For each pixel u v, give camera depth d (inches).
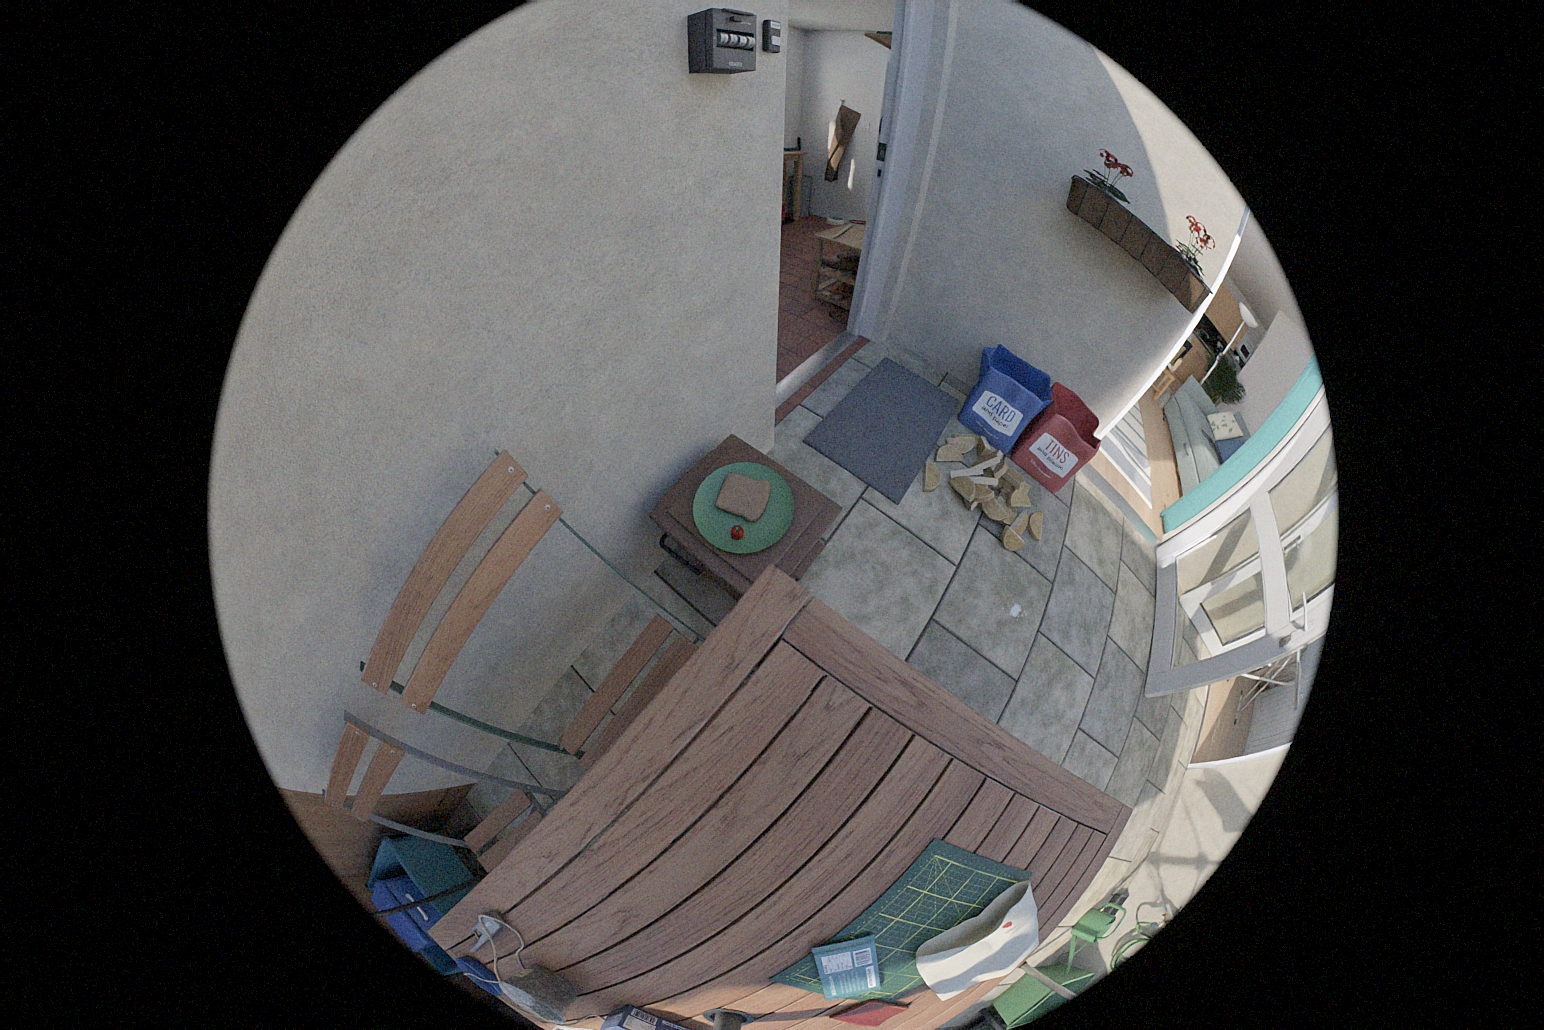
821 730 12.09
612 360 20.43
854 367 62.43
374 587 10.77
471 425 13.97
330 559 7.15
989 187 28.99
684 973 5.21
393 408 8.93
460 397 12.45
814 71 48.73
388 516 10.83
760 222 21.46
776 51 7.30
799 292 75.40
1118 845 17.66
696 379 29.19
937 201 36.87
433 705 11.67
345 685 8.12
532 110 4.41
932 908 7.31
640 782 10.75
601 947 5.45
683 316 22.99
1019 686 37.14
